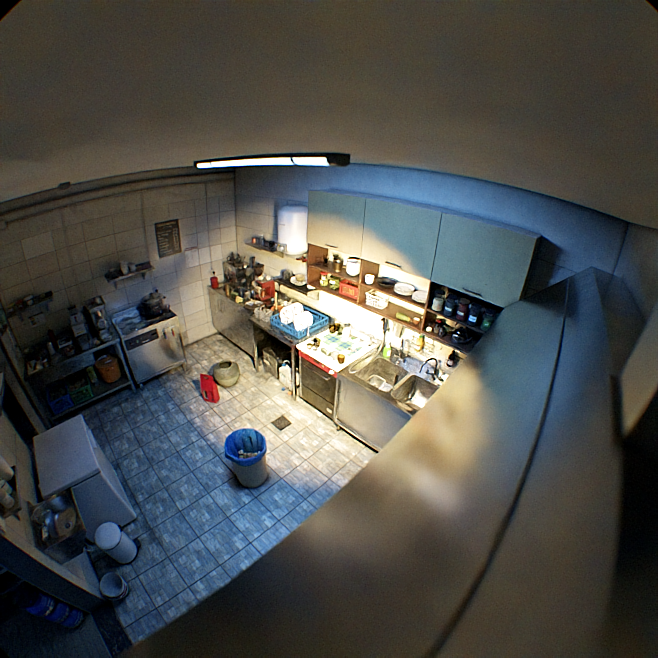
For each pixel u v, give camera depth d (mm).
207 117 236
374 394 2741
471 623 237
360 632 297
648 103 57
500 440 595
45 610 966
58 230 2597
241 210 4318
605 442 367
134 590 1623
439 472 622
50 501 1398
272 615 391
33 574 955
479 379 1028
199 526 2265
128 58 75
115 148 359
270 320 3798
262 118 267
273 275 4322
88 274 3098
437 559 375
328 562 495
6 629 905
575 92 78
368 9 58
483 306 2450
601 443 373
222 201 4187
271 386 4025
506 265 1909
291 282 3715
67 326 3078
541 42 53
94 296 3261
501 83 98
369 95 164
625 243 1432
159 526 2181
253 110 222
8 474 1074
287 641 319
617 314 816
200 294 4559
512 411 678
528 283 2113
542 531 307
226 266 4476
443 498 522
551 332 991
